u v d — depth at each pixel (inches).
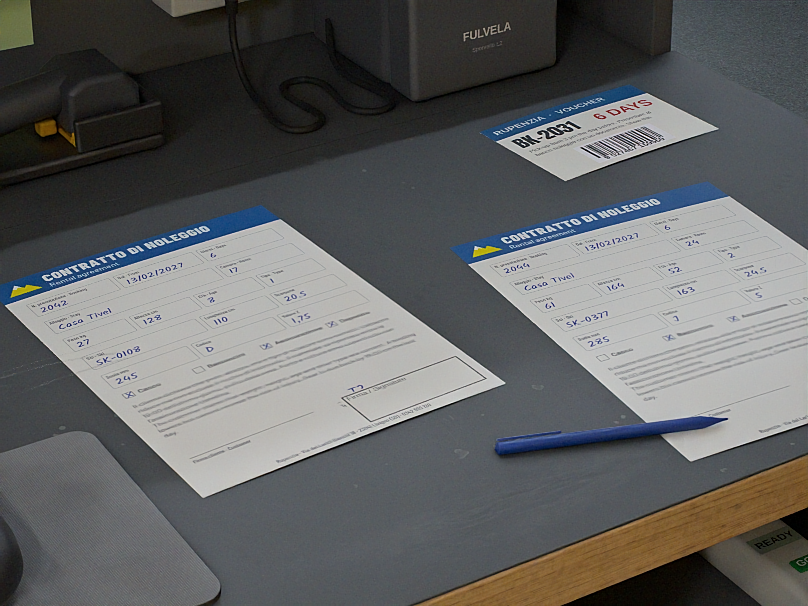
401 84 64.33
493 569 43.75
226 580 43.64
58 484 46.59
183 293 54.27
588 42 68.45
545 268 55.03
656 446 47.64
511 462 47.21
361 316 53.07
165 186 59.90
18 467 47.22
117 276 55.17
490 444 47.87
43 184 60.20
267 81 66.28
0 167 59.98
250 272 55.20
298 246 56.47
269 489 46.50
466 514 45.49
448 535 44.84
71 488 46.44
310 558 44.24
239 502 46.09
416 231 57.11
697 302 53.23
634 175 59.81
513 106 64.17
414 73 63.60
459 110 64.00
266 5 68.44
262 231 57.27
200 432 48.54
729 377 50.06
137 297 54.15
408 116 63.71
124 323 53.01
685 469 46.80
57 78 60.80
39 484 46.61
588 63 66.93
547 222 57.28
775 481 47.06
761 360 50.69
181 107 64.69
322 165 60.86
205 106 64.71
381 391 49.83
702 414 48.70
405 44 63.40
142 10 66.17
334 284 54.57
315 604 42.86
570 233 56.68
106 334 52.57
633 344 51.53
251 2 68.10
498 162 60.76
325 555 44.32
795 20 160.00
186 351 51.72
